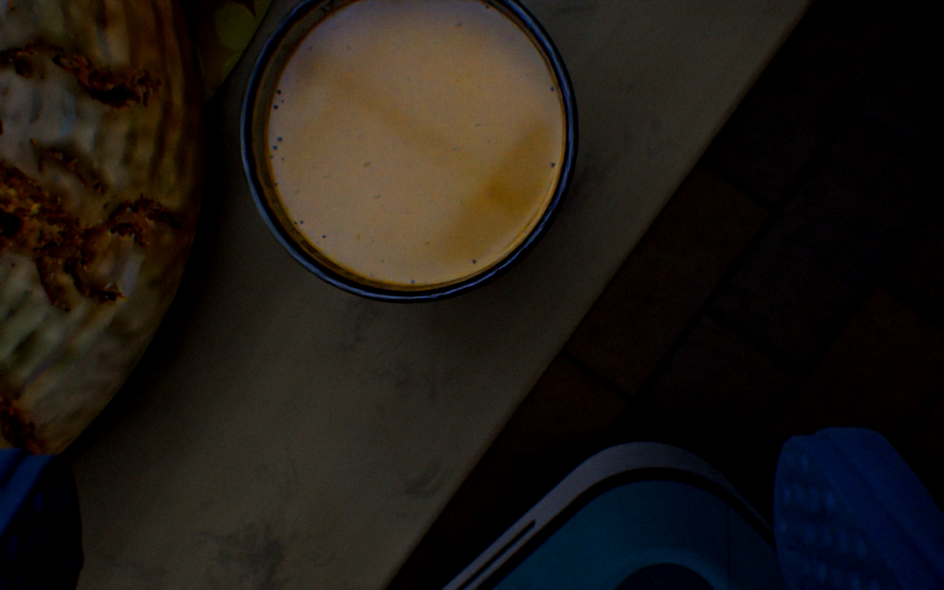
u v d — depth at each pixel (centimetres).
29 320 34.0
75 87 33.2
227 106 38.9
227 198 39.2
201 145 36.3
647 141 37.5
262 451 39.9
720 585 91.9
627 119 37.5
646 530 94.2
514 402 38.9
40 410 35.3
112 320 35.0
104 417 40.4
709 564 92.1
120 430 40.4
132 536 40.7
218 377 39.8
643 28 37.2
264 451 39.9
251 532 40.2
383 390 39.3
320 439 39.7
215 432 40.0
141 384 40.2
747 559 95.2
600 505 98.4
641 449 109.0
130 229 34.6
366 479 39.6
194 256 39.5
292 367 39.5
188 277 39.6
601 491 100.3
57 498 12.4
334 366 39.4
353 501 39.7
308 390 39.5
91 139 33.3
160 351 40.0
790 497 13.0
